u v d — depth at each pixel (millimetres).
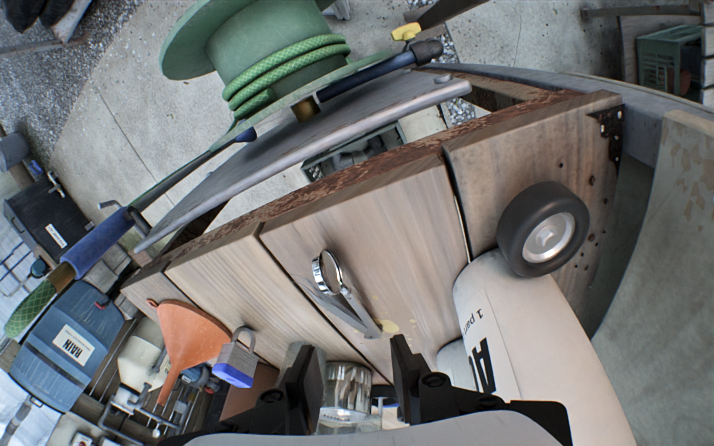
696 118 52
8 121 896
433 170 151
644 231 108
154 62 810
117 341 1624
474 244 182
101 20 662
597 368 85
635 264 122
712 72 192
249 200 1197
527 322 121
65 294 1075
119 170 1134
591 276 197
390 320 242
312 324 257
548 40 666
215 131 1001
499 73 290
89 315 1100
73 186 1223
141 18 688
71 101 881
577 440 61
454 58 778
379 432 51
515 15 642
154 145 1043
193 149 1053
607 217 156
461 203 165
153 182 1169
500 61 754
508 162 143
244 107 317
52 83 802
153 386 1349
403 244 185
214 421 1635
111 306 1282
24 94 806
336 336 268
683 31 296
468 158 144
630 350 129
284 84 305
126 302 1414
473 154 143
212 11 209
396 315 237
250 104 310
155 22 708
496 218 167
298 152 214
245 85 310
